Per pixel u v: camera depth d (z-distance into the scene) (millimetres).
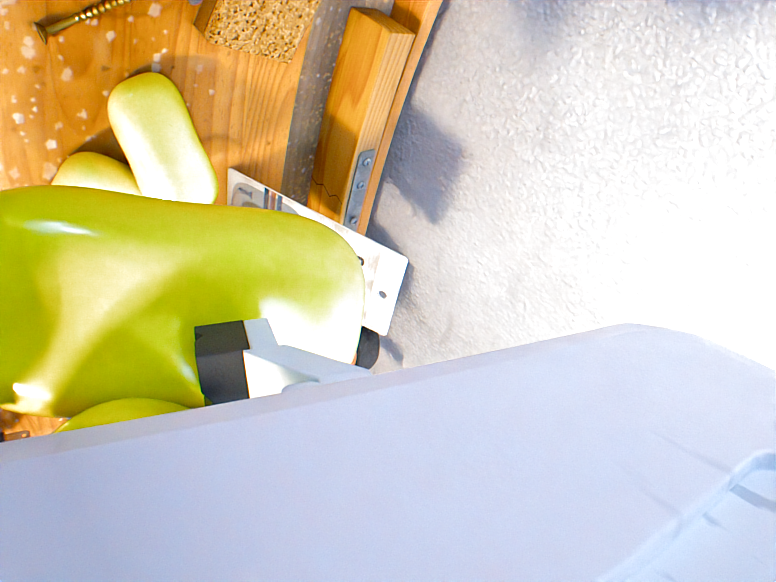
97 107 152
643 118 360
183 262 62
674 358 70
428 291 526
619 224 402
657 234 393
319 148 383
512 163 417
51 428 203
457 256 487
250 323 69
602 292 434
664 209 381
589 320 453
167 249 59
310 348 88
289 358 61
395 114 401
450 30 387
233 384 60
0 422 160
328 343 92
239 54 217
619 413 51
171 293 61
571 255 431
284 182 376
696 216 374
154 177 175
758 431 52
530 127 397
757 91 318
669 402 56
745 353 405
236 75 225
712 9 304
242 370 61
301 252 83
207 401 59
